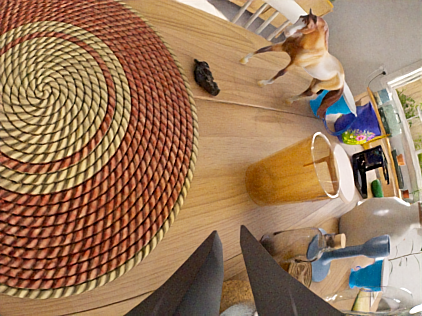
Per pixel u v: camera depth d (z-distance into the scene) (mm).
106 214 165
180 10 303
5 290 90
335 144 367
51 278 120
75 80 173
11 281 97
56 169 147
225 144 279
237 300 215
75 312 125
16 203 120
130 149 194
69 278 128
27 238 118
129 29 226
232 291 215
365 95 1858
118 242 164
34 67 148
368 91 1818
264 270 62
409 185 1791
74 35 180
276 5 634
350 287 428
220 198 250
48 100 153
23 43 141
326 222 402
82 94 175
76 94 173
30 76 144
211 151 261
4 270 96
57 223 137
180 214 214
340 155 366
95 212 159
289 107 422
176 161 222
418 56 1562
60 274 125
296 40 293
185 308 57
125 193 179
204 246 87
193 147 239
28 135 137
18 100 136
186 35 293
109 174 177
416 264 1626
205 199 237
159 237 187
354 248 297
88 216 154
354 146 690
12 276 99
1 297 88
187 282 65
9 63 132
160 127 221
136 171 192
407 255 1577
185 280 66
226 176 265
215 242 93
